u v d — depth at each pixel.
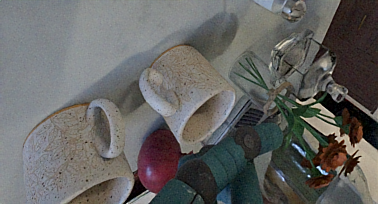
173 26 0.290
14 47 0.191
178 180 0.094
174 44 0.306
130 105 0.309
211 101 0.315
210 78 0.266
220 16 0.338
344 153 0.285
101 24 0.229
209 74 0.272
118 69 0.268
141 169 0.321
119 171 0.212
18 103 0.215
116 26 0.241
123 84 0.284
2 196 0.251
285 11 0.291
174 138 0.356
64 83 0.234
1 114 0.210
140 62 0.284
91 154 0.212
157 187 0.314
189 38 0.319
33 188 0.198
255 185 0.107
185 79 0.263
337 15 2.266
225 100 0.301
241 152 0.108
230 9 0.345
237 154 0.106
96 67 0.249
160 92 0.271
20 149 0.238
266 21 0.428
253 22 0.402
